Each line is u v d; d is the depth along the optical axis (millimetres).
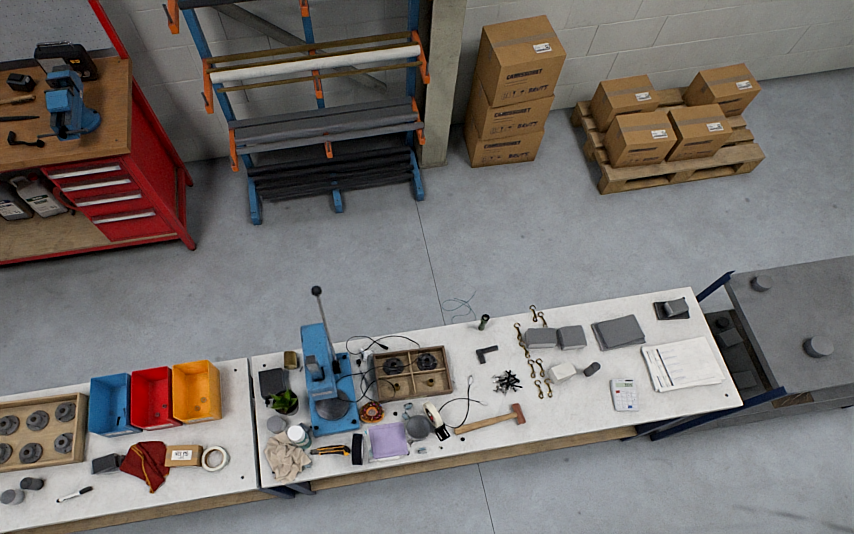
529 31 2634
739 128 3223
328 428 1750
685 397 1814
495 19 2763
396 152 3204
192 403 1836
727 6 2930
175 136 3148
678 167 3091
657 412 1796
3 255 2880
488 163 3275
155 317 2943
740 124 3207
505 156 3233
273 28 2570
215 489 1726
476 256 3054
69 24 2255
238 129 2802
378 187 3257
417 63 2400
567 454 2608
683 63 3276
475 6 2676
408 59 2682
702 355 1856
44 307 2981
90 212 2638
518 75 2621
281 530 2498
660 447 2613
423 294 2966
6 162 2219
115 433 1753
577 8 2784
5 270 3079
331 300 2962
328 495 2555
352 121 2762
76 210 2986
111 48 2562
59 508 1712
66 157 2241
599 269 3006
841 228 3079
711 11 2944
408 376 1857
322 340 1481
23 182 2766
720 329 2286
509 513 2507
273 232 3145
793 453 2589
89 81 2391
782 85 3516
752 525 2466
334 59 2378
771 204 3153
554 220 3139
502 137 3068
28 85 2345
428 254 3068
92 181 2425
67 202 2843
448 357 1887
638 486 2543
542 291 2959
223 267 3059
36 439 1796
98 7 2201
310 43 2483
